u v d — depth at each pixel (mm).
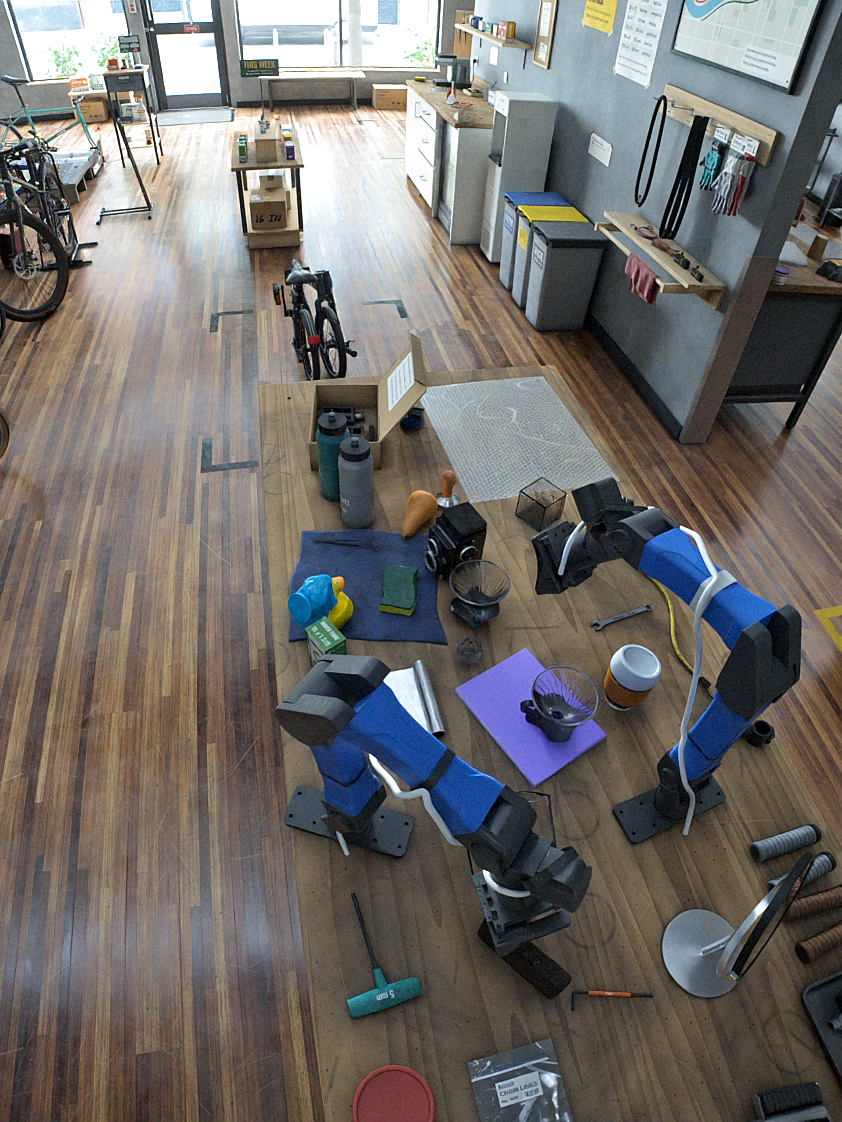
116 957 1572
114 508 2681
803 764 2059
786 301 2773
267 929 1657
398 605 1290
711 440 3250
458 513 1300
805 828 1015
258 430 3079
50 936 1588
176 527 2625
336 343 3255
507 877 732
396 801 1052
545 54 3859
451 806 677
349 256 4525
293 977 1581
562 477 1621
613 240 3037
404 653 1247
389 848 990
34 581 2394
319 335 3039
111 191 5497
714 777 1104
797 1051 816
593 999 863
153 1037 1457
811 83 1967
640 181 3137
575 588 1380
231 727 2051
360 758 826
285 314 3317
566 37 3572
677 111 2690
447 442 1688
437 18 7752
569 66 3610
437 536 1303
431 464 1625
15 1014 1455
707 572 806
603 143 3411
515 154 3967
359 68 8024
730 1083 791
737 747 1145
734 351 2816
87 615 2305
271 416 1727
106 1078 1386
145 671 2166
